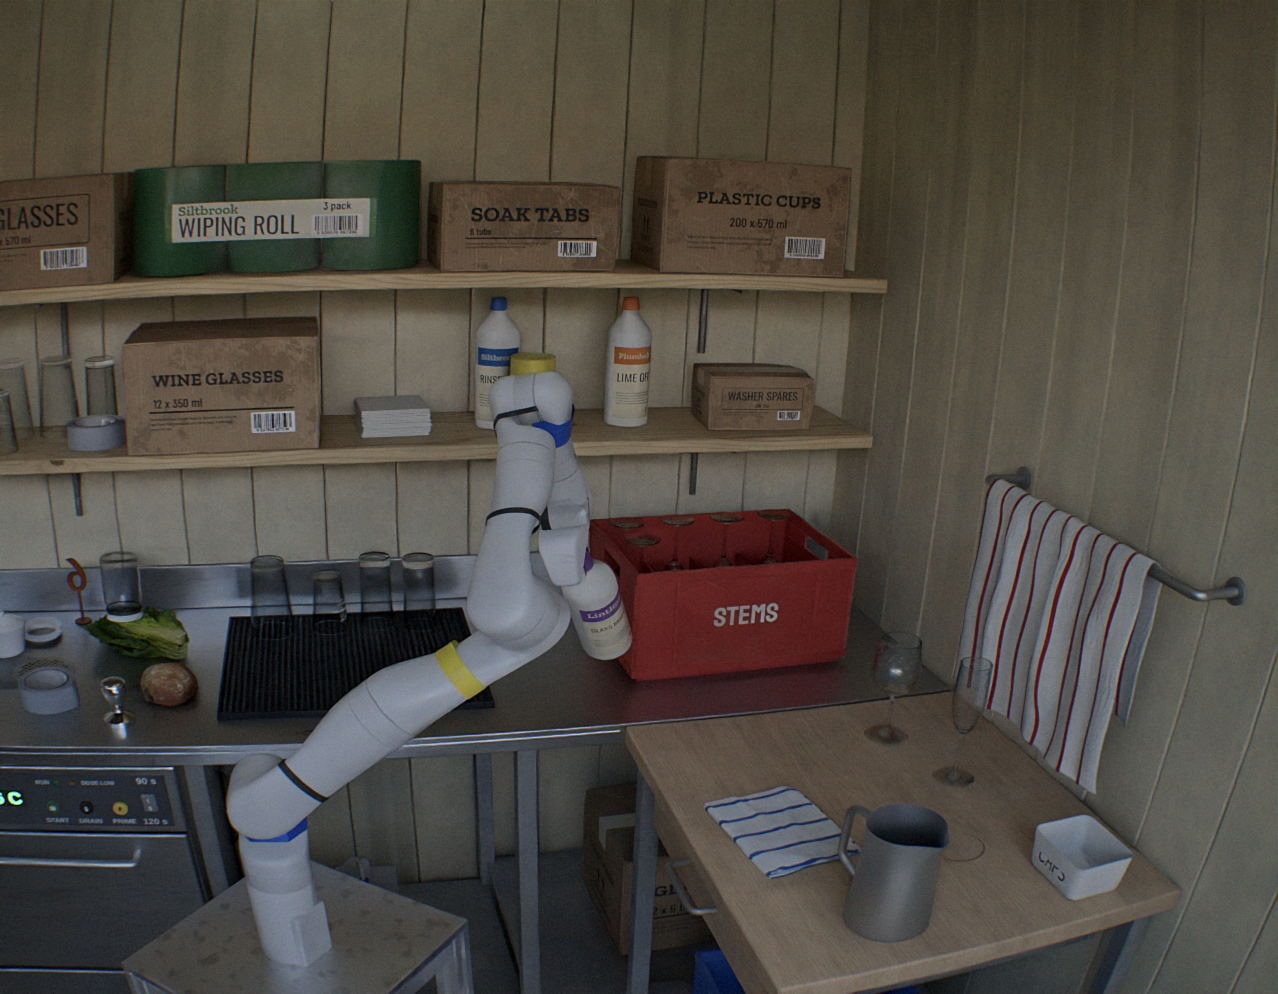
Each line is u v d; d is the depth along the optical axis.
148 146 1.911
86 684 1.831
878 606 2.322
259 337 1.847
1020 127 1.732
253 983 1.329
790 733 1.849
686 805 1.623
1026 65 1.688
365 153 2.033
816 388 2.431
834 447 2.175
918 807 1.351
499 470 1.389
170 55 1.865
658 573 1.950
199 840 1.748
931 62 1.976
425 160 2.068
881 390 2.275
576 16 2.049
